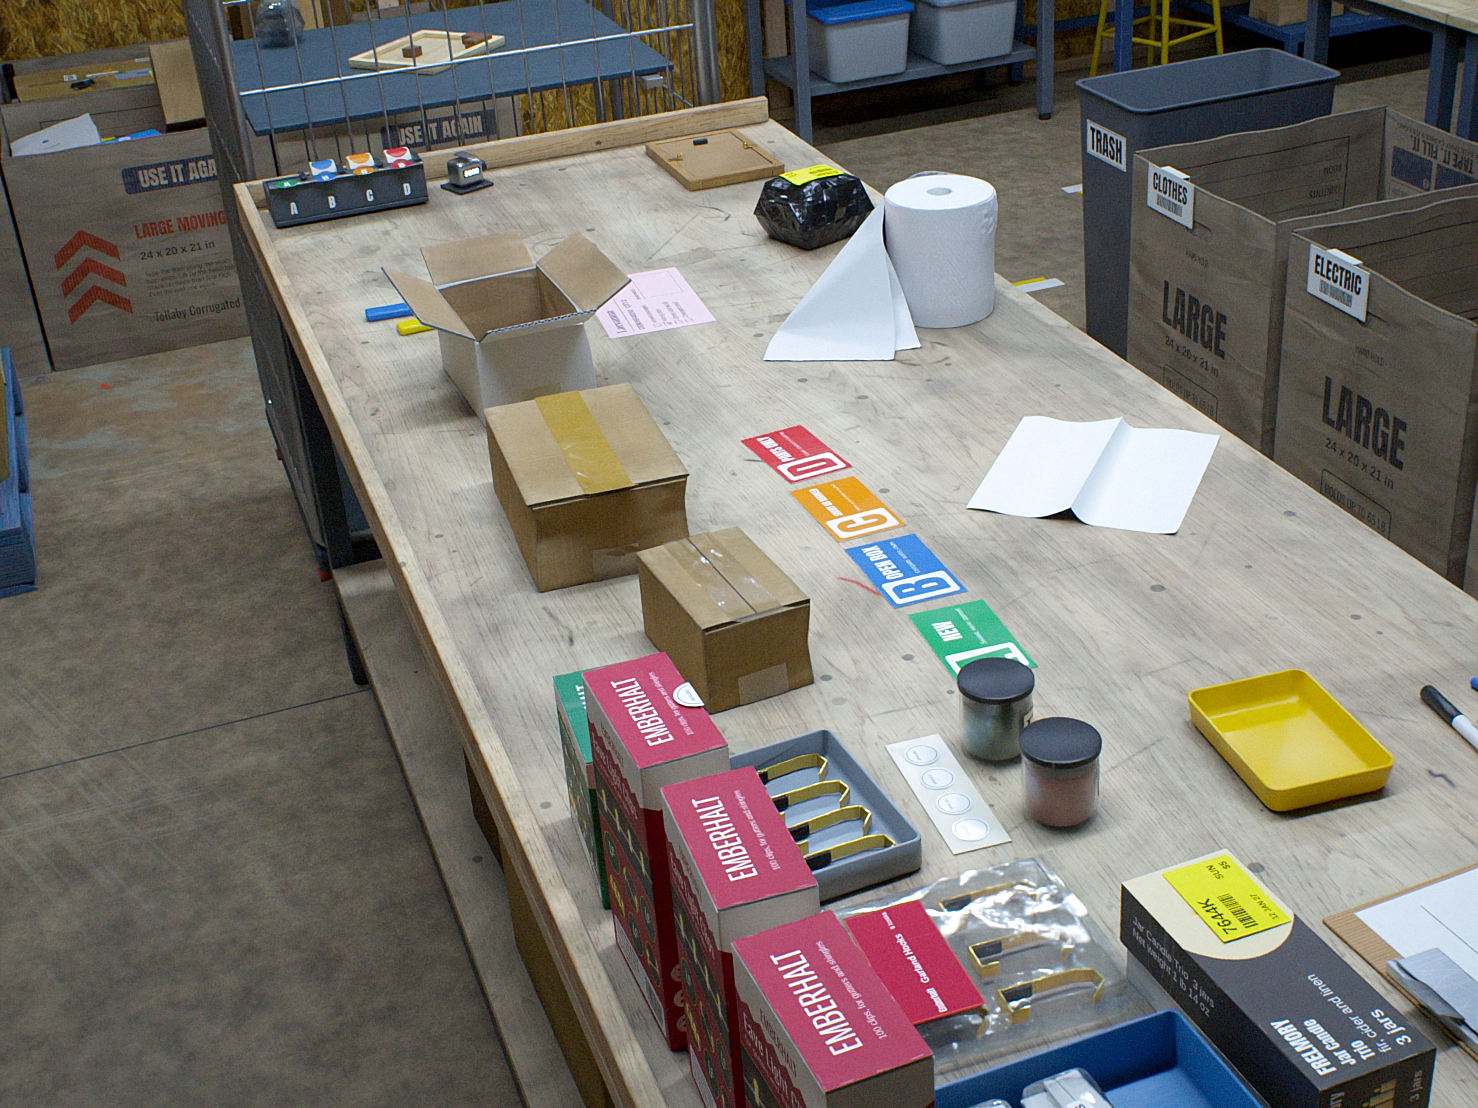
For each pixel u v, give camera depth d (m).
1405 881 1.400
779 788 1.548
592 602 1.840
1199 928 1.249
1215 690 1.591
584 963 1.321
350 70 3.331
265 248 2.703
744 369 2.310
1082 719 1.610
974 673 1.556
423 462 2.142
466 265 2.351
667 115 3.161
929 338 2.355
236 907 2.840
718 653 1.628
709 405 2.225
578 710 1.429
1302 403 3.578
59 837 3.026
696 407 2.222
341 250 2.795
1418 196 3.621
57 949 2.783
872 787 1.504
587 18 3.554
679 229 2.776
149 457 4.269
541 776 1.591
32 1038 2.620
